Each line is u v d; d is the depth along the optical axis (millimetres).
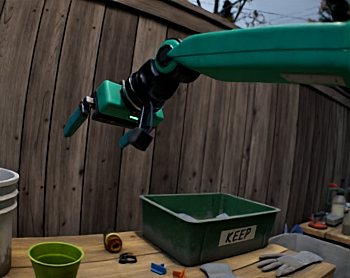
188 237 745
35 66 838
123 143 529
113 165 1028
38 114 857
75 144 939
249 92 1459
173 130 1179
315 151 1973
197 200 1131
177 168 1203
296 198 1842
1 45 763
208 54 294
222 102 1340
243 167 1464
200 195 1140
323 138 2053
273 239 1523
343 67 193
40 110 860
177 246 785
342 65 193
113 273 666
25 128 835
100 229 1009
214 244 793
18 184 849
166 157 1166
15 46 791
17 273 563
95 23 947
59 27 871
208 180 1317
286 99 1681
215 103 1313
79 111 412
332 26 201
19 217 832
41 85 855
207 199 1162
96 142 985
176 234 790
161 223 863
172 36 1147
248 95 1457
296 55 225
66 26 886
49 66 865
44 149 875
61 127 906
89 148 971
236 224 834
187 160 1233
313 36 214
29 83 832
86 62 941
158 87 376
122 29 1011
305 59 219
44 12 835
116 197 1042
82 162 958
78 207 956
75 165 943
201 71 314
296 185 1826
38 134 861
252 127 1477
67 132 445
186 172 1234
